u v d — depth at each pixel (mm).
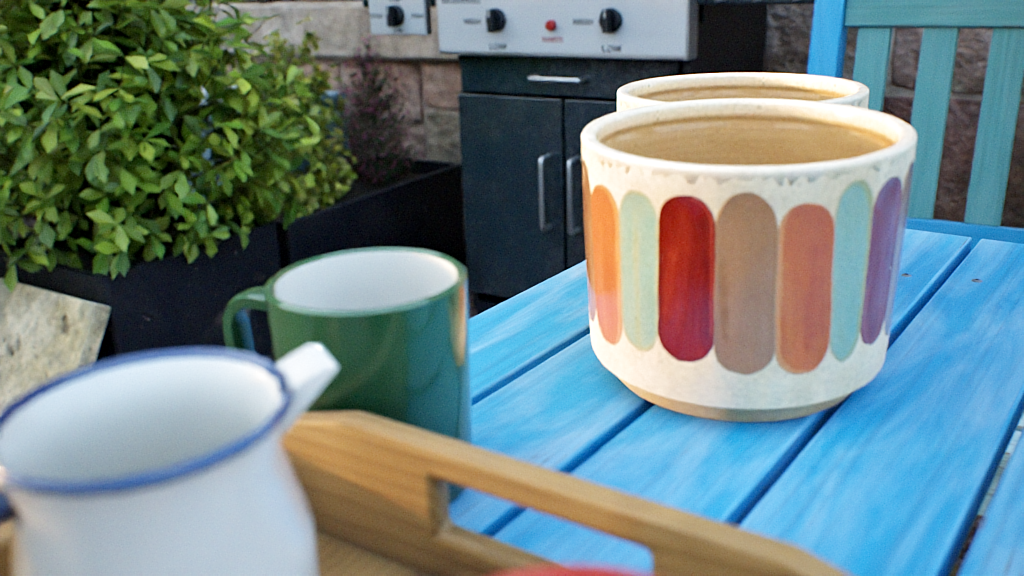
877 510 373
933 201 1406
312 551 258
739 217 395
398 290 417
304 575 249
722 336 418
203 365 272
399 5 2095
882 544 352
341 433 334
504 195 2122
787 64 2219
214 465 215
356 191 2634
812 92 648
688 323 422
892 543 353
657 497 388
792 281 404
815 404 448
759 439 431
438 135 2856
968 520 380
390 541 336
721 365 424
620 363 461
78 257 1853
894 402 460
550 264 2110
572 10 1852
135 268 1768
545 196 2062
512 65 2004
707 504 382
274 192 2029
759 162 533
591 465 415
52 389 255
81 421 261
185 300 1881
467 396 385
